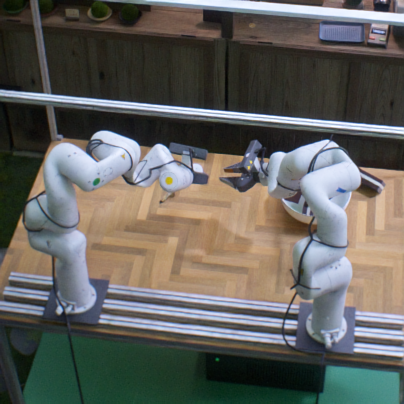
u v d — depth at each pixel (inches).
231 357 134.20
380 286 122.73
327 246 105.04
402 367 113.68
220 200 134.23
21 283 121.44
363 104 167.79
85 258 125.57
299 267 104.76
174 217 131.58
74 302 116.09
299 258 104.90
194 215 131.94
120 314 118.64
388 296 121.47
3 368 125.68
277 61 164.60
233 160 140.52
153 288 121.95
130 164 107.68
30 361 150.40
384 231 130.12
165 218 131.41
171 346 117.30
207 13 166.30
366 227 130.66
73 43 167.89
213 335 115.06
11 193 179.22
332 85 166.17
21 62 171.96
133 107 92.71
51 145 142.30
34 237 111.05
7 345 123.56
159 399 135.99
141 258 125.79
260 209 133.02
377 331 115.80
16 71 173.37
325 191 103.47
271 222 131.16
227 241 128.37
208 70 167.05
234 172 125.74
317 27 166.52
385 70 162.88
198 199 134.31
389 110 167.84
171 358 141.55
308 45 162.49
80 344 143.10
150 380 138.46
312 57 162.62
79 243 110.68
